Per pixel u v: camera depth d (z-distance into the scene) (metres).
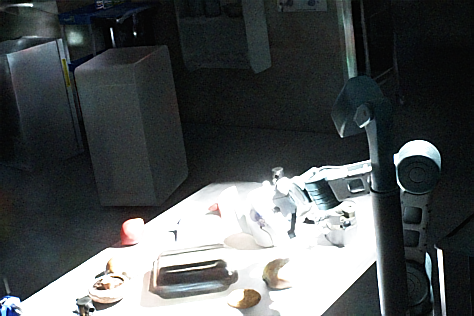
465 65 7.180
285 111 6.139
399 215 1.533
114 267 2.331
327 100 5.908
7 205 5.499
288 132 6.130
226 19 5.847
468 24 7.640
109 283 2.227
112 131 4.975
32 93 5.923
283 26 5.905
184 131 6.494
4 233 5.059
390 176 1.506
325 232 2.357
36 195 5.602
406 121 6.004
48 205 5.399
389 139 1.487
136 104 4.866
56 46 6.017
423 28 7.893
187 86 6.576
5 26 7.518
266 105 6.215
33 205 5.435
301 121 6.090
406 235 1.922
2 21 7.517
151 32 6.369
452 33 7.753
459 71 7.031
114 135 4.981
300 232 2.484
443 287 1.594
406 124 5.943
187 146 6.141
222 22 5.871
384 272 1.566
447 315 1.607
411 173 1.849
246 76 6.228
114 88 4.874
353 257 2.290
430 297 1.967
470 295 1.558
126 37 6.159
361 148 5.608
